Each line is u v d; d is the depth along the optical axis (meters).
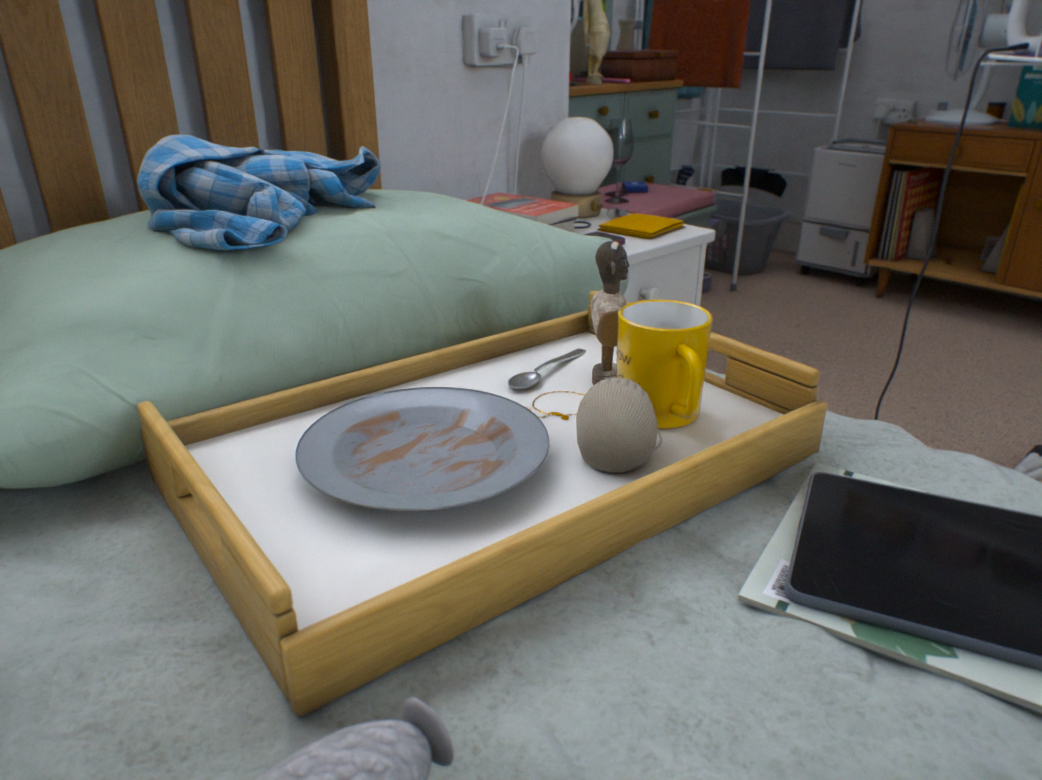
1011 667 0.464
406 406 0.695
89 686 0.463
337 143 1.280
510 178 1.634
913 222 2.814
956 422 1.985
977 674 0.459
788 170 3.439
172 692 0.452
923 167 2.790
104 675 0.470
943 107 2.681
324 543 0.534
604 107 2.433
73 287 0.723
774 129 3.433
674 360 0.653
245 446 0.660
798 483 0.668
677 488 0.585
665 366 0.656
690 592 0.530
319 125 1.243
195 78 1.153
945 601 0.504
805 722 0.434
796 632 0.495
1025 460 1.757
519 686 0.461
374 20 1.317
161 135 1.089
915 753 0.414
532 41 1.482
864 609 0.497
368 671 0.455
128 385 0.650
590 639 0.495
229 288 0.740
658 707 0.441
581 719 0.432
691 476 0.591
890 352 2.417
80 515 0.624
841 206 2.965
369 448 0.646
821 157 2.968
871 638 0.486
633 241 1.396
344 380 0.735
